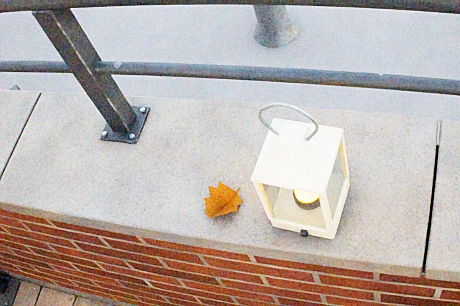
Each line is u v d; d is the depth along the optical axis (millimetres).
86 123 1118
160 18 2415
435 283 914
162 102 1096
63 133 1120
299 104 1993
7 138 1156
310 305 1194
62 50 890
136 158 1040
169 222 952
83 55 903
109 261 1308
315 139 752
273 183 764
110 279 1466
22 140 1141
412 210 855
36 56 2503
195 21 2349
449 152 890
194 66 874
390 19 2100
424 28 2038
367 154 927
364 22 2123
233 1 701
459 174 865
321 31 2149
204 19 2342
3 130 1173
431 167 885
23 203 1052
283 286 1122
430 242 821
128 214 980
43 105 1179
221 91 2111
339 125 970
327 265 887
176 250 1097
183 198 970
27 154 1116
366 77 785
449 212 837
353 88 1972
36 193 1057
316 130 707
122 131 1075
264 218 913
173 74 889
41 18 828
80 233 1179
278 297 1199
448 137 905
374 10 2144
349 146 944
